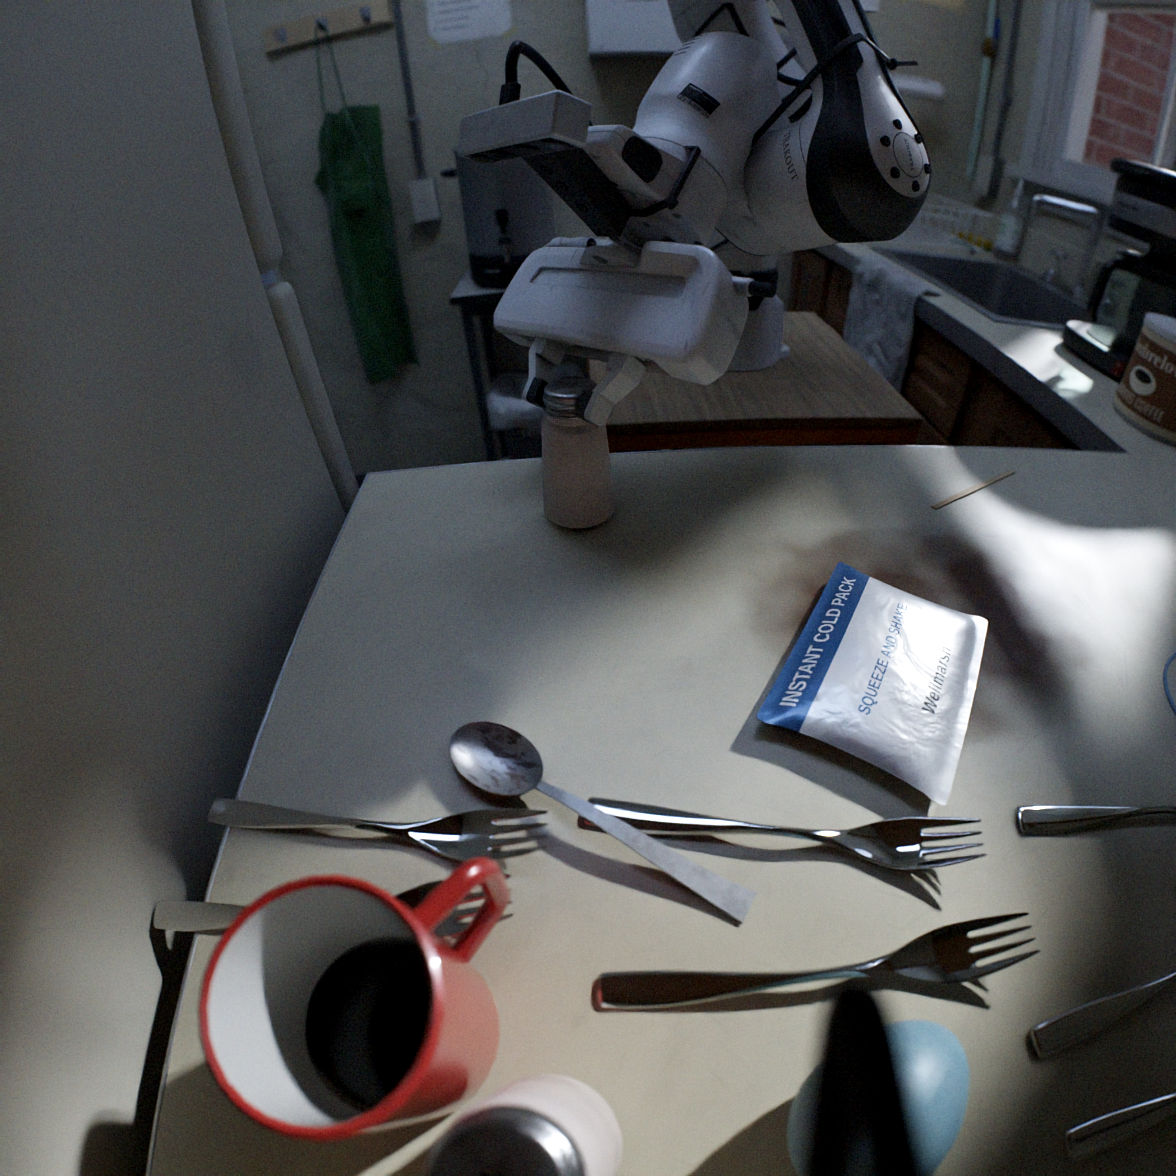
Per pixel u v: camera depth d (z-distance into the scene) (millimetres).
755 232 389
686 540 424
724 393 720
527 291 400
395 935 210
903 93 1124
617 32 1037
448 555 427
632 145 287
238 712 346
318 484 484
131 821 236
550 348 395
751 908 238
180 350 291
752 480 477
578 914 242
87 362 218
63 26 144
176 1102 171
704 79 304
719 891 243
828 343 850
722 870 253
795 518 437
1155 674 302
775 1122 172
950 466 486
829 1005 57
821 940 224
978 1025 185
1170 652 313
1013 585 372
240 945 154
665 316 321
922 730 278
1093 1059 161
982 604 361
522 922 240
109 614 238
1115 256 909
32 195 163
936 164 1318
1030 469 482
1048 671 315
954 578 381
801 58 279
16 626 181
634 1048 199
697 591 386
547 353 395
